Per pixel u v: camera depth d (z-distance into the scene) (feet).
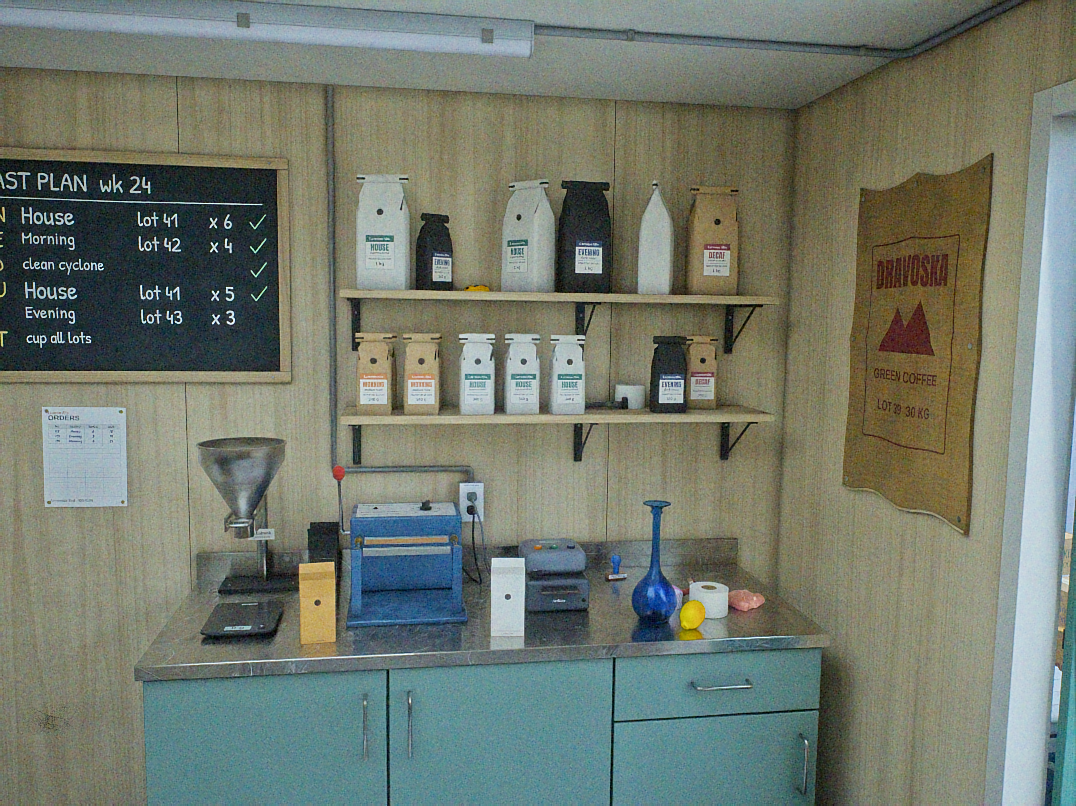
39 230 7.776
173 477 8.207
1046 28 5.388
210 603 7.669
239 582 8.141
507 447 8.682
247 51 7.080
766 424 9.090
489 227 8.428
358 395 7.683
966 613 6.167
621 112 8.514
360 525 7.810
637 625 7.273
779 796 7.287
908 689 6.874
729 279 8.201
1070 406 5.549
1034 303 5.470
